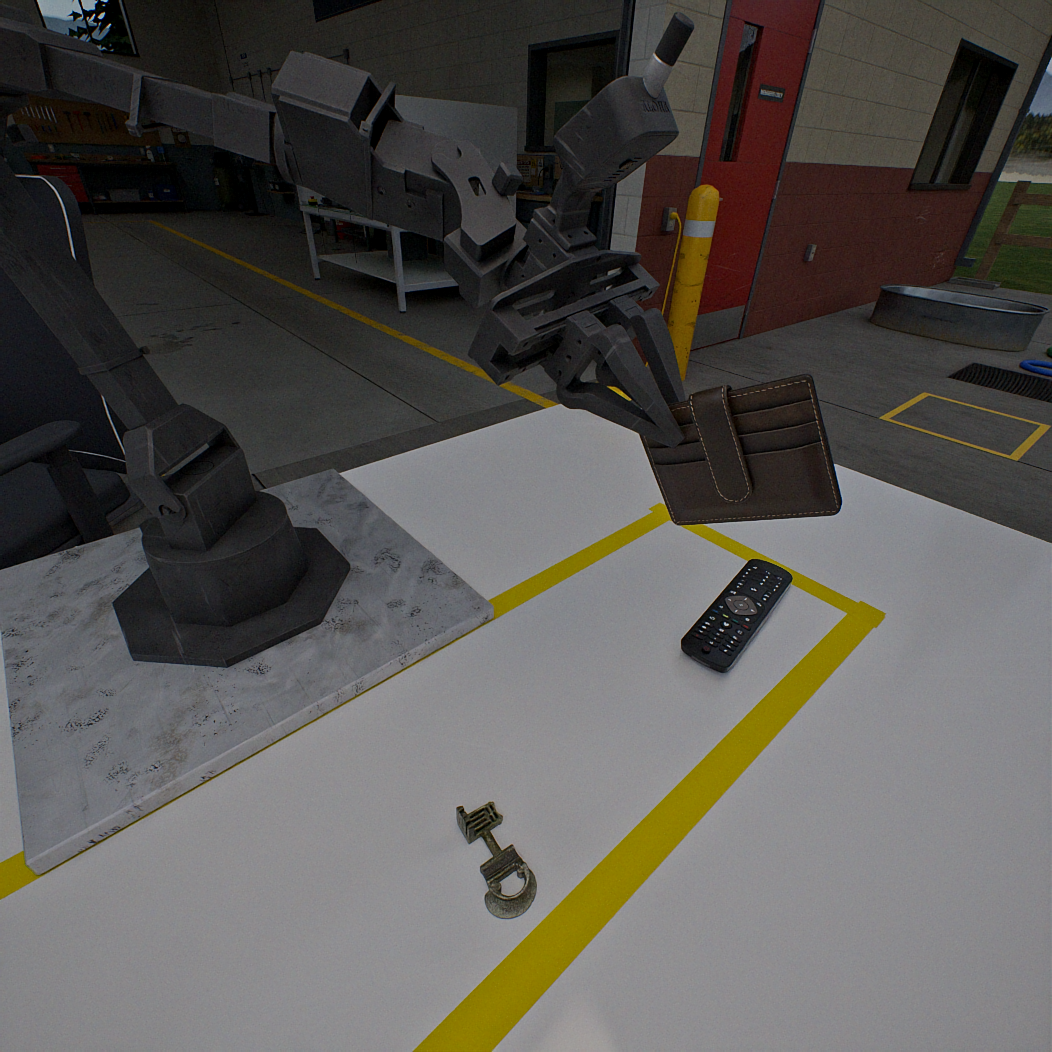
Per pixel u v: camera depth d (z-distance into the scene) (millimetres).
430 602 551
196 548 476
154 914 335
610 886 356
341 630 515
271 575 507
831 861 373
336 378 3376
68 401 1336
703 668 513
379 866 362
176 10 10621
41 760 397
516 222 329
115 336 428
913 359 4118
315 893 347
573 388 330
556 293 313
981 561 670
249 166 11163
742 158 3495
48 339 1274
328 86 298
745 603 557
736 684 498
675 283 3253
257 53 9735
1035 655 541
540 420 990
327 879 354
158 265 6378
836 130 4030
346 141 307
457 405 3070
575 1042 292
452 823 386
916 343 4511
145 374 446
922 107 4710
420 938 329
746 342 4371
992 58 5142
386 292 5526
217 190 11928
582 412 1028
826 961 326
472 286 330
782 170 3809
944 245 6545
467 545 664
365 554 613
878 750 446
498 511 730
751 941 333
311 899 344
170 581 475
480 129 4531
